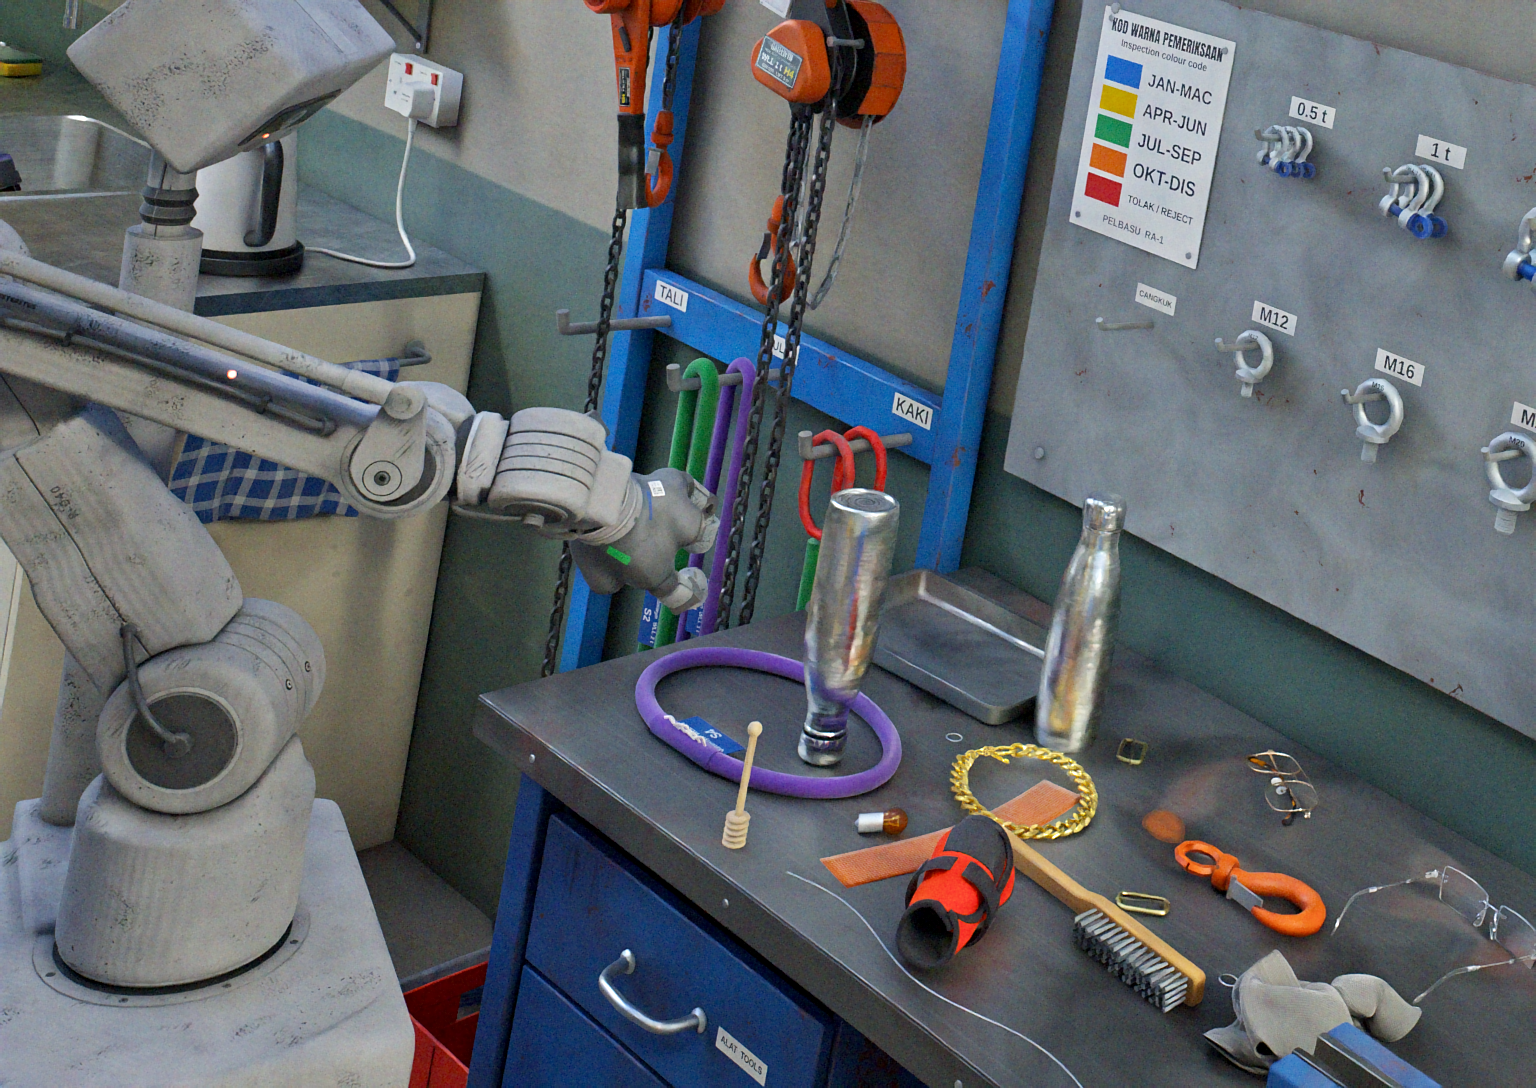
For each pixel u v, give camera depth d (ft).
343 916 5.725
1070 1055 5.726
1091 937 6.196
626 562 5.679
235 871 5.352
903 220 9.040
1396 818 7.284
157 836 5.289
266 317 10.203
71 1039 5.165
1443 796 7.316
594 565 5.732
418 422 5.209
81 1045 5.149
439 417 5.345
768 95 9.604
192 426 5.250
